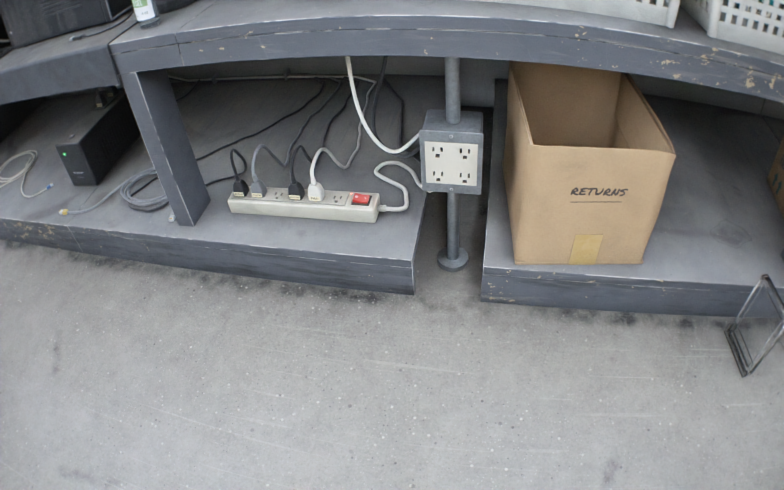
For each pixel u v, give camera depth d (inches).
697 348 29.69
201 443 28.42
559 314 33.53
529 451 26.57
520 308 34.29
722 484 22.21
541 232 30.20
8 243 45.13
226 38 25.80
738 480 22.05
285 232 36.48
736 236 31.89
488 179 44.92
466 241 39.52
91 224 39.64
